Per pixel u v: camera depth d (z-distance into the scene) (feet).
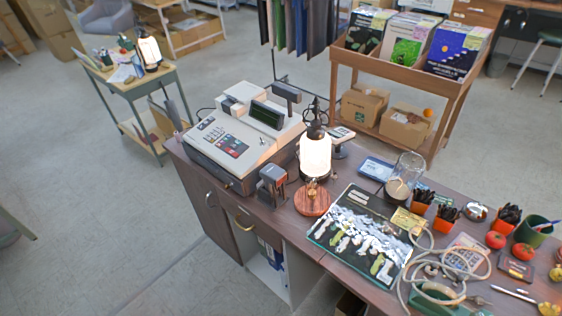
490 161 8.370
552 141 8.842
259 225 4.018
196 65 13.609
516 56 11.246
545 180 7.782
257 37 15.657
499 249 3.313
